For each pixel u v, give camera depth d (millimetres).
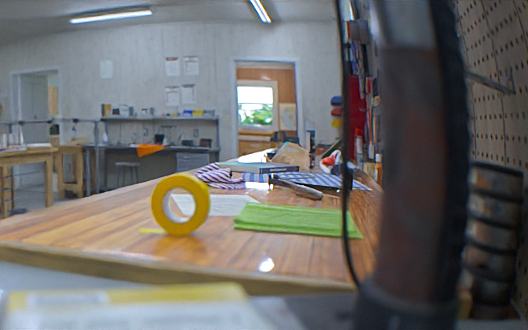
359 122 2051
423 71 143
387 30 157
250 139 9249
